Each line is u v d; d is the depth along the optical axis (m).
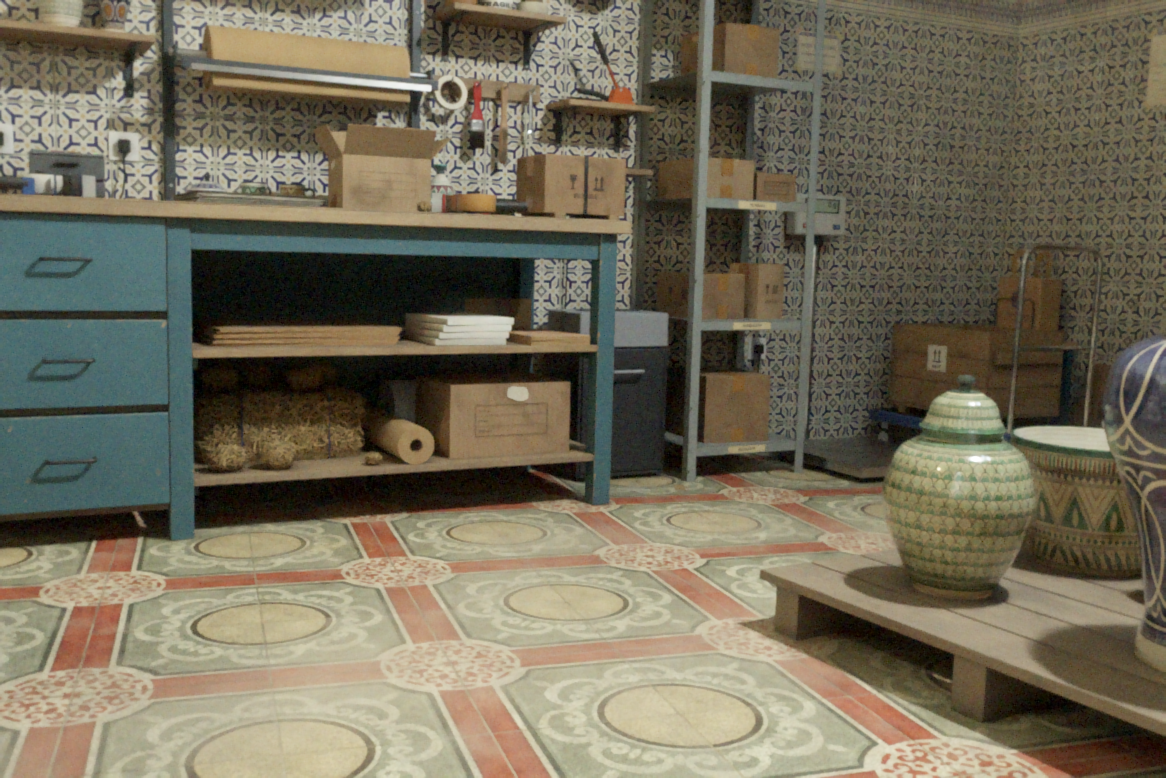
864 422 4.935
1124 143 4.622
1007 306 4.904
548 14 3.826
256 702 1.976
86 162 3.169
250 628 2.357
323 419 3.364
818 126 4.106
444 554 2.975
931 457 2.216
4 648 2.203
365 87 3.557
